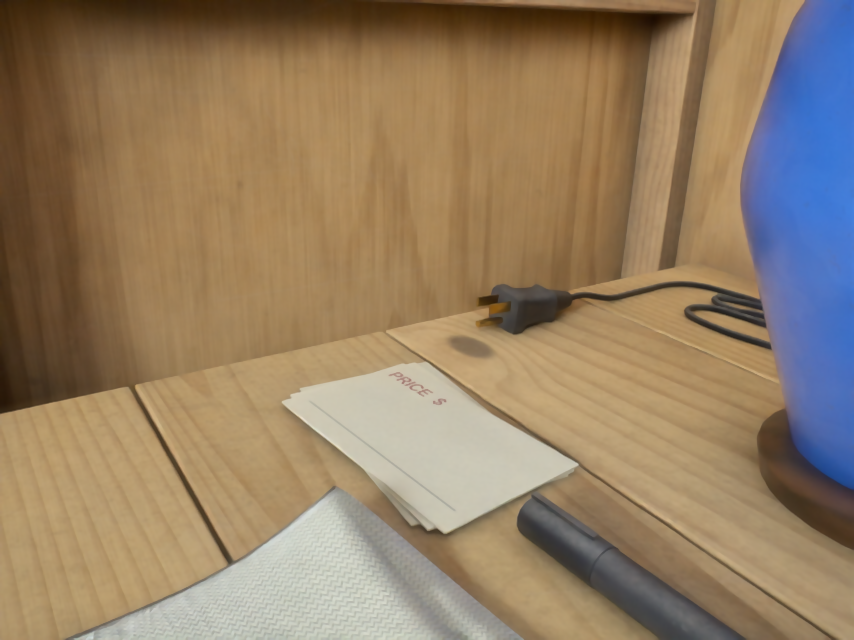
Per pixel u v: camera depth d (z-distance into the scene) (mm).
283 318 484
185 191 423
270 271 468
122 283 420
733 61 545
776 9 511
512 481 297
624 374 401
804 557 263
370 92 466
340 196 478
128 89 389
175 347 450
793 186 237
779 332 274
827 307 239
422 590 235
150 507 281
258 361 406
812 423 276
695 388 387
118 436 329
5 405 407
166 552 258
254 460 314
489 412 353
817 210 228
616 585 232
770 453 302
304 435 334
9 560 252
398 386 374
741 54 539
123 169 401
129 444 323
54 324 407
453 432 332
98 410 351
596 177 599
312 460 315
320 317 500
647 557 261
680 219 611
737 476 310
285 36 425
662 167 593
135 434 331
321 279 490
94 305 416
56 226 392
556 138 562
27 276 392
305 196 465
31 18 356
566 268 615
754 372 409
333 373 394
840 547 268
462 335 447
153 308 435
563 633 227
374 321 525
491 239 560
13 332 397
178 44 395
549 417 354
